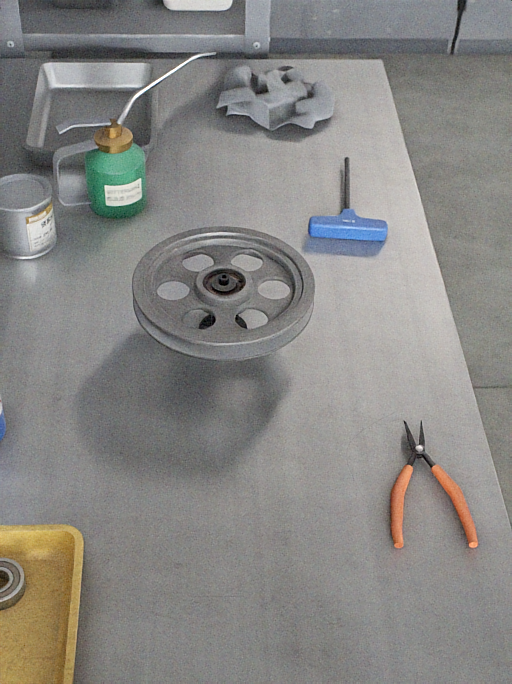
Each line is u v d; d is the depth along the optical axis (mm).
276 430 1114
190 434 1107
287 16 3321
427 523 1033
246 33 1670
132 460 1079
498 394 2355
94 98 1580
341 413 1135
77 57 2374
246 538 1013
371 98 1607
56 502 1037
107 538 1008
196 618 949
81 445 1091
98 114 1548
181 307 1153
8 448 1085
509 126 3163
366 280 1296
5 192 1286
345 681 909
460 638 942
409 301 1271
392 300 1271
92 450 1087
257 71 1655
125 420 1118
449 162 3014
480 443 1110
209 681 905
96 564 987
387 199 1420
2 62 1651
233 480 1064
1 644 921
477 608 965
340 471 1077
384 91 1623
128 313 1240
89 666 912
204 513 1033
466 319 2532
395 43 3432
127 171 1326
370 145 1513
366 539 1017
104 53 2391
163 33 1672
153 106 1495
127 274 1291
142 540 1008
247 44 1683
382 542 1015
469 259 2698
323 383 1167
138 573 981
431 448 1103
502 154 3052
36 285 1271
